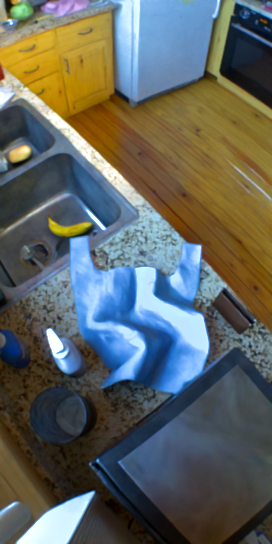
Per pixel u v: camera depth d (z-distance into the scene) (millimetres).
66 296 830
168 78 2324
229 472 352
